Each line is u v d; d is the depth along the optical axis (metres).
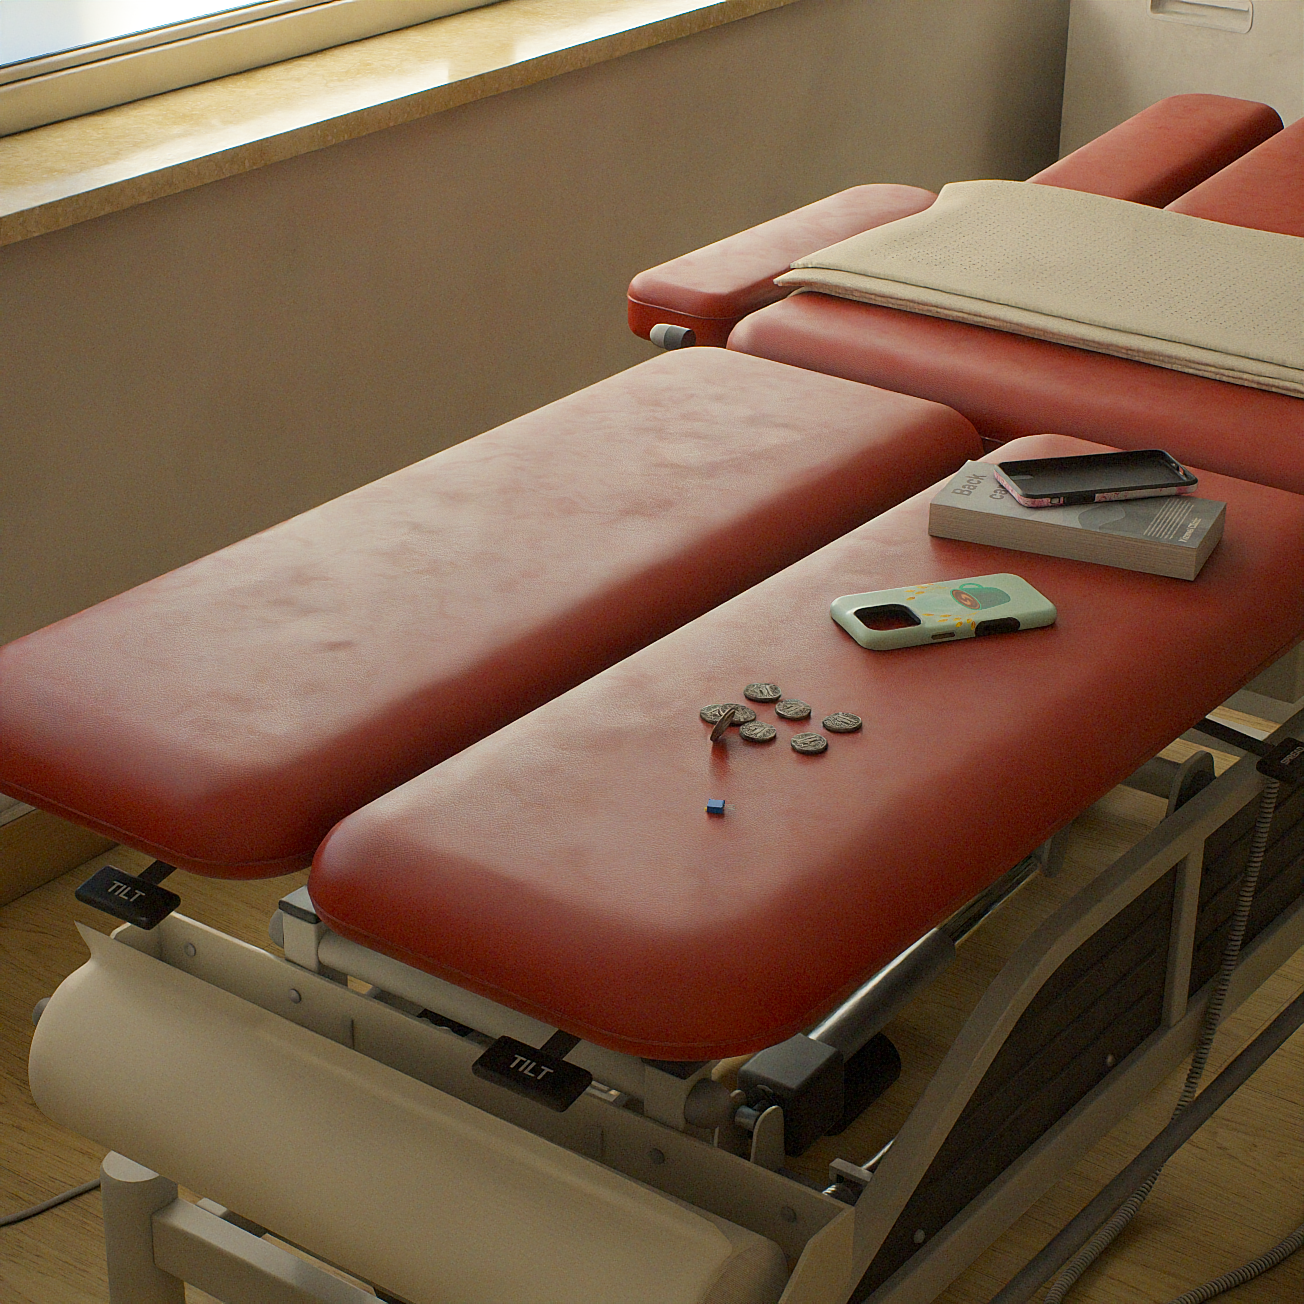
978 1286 2.435
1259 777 2.535
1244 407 2.515
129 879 2.016
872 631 2.047
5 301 2.777
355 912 1.788
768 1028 1.688
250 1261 2.208
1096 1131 2.438
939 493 2.249
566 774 1.875
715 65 3.643
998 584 2.127
